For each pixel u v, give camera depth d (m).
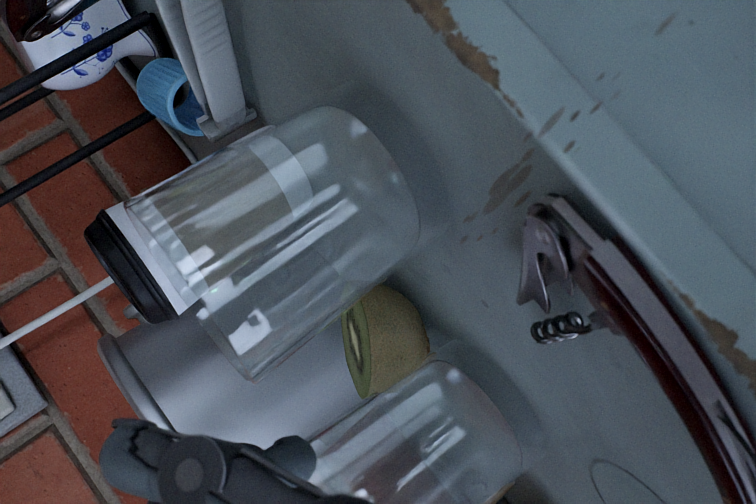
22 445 0.622
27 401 0.618
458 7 0.228
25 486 0.611
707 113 0.239
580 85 0.224
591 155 0.217
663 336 0.207
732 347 0.204
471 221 0.287
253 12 0.346
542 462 0.385
